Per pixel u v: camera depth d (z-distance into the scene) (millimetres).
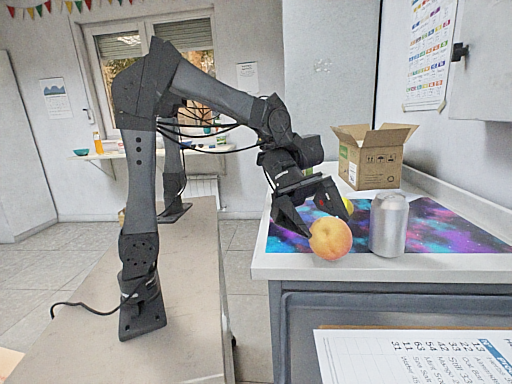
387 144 852
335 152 1513
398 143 848
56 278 2124
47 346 408
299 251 557
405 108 1067
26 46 2786
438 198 805
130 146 402
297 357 361
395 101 1170
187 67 409
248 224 2921
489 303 410
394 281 483
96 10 2599
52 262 2384
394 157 869
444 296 419
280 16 2427
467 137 714
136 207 427
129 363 370
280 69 2561
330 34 1340
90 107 2903
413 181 961
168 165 870
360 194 888
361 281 518
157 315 447
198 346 390
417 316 417
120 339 406
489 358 336
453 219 658
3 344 1500
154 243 455
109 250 707
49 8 2631
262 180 2919
